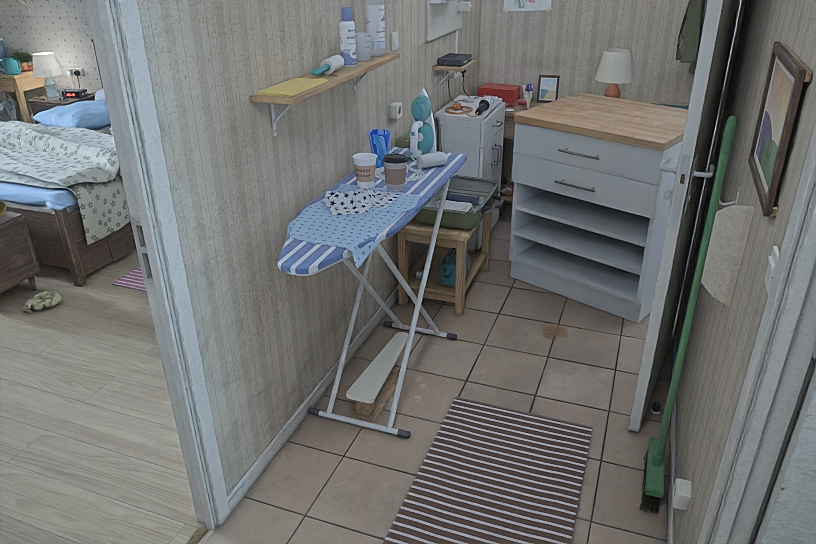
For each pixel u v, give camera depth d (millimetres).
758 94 1787
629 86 4064
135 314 3357
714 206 1799
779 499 1259
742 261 1622
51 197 3458
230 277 2001
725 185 2192
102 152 3732
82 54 5436
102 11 1406
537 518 2159
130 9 1444
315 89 2011
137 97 1507
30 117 5957
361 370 2915
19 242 3419
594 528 2129
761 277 1360
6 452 2456
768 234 1359
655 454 2225
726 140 1714
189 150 1728
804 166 1093
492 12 4157
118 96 1491
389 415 2641
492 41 4236
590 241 3410
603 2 3909
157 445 2491
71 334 3191
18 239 3410
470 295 3510
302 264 1884
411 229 3183
